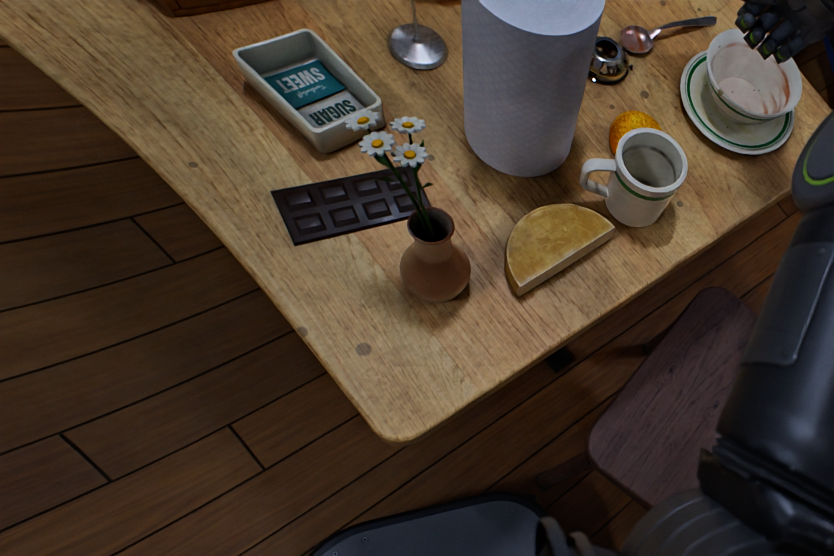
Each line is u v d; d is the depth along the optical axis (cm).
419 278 61.1
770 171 88.3
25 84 131.6
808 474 27.3
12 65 132.3
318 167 67.2
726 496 29.9
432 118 73.5
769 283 172.4
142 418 117.7
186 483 116.2
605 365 148.2
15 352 117.2
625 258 75.7
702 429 102.3
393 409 61.6
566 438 139.5
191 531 114.4
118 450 115.6
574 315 71.0
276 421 123.0
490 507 107.5
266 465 120.2
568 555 24.8
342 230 65.4
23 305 119.6
